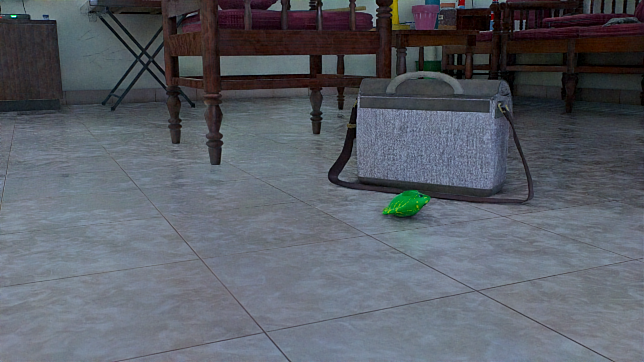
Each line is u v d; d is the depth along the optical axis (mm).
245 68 4902
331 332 739
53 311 809
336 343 711
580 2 4026
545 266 961
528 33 3681
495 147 1394
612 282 891
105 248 1074
